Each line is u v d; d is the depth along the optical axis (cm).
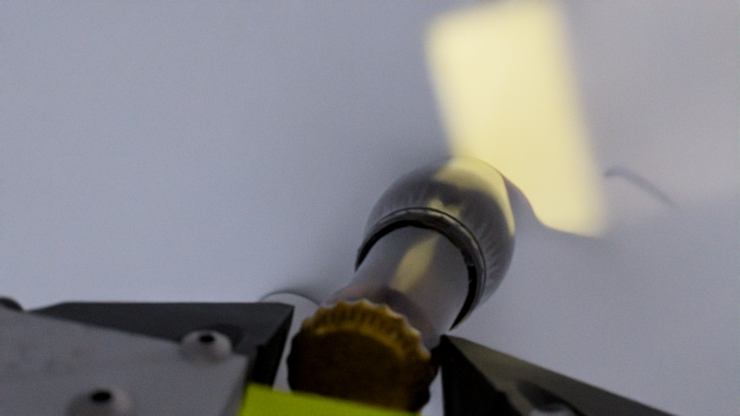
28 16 38.5
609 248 31.9
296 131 35.2
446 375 12.6
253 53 35.1
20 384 5.9
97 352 6.6
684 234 30.9
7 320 6.8
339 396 10.9
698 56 29.6
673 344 31.7
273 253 36.6
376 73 33.6
